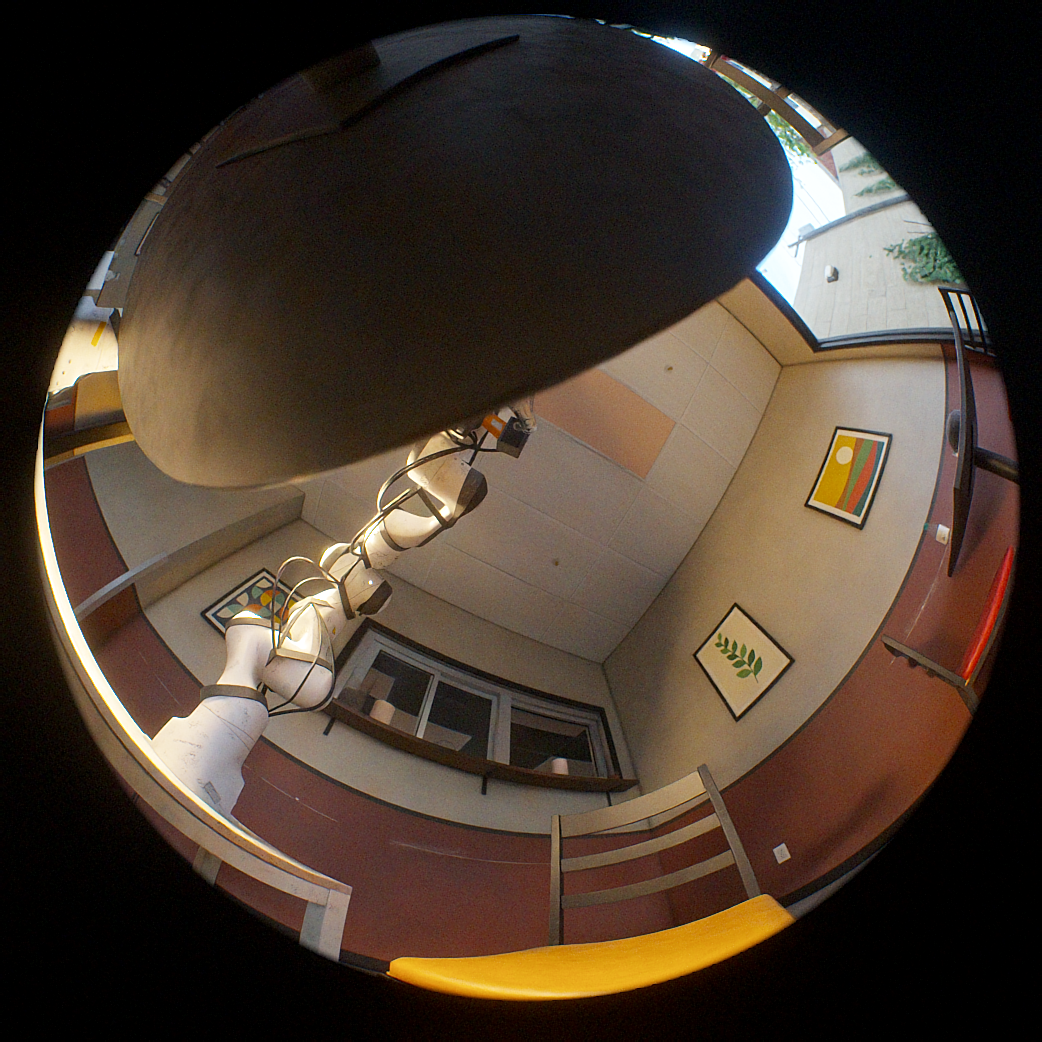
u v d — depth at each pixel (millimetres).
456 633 2205
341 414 119
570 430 2132
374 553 671
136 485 762
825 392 1400
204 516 1184
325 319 105
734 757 996
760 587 1532
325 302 102
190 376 102
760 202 79
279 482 128
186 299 80
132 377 85
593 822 402
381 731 1061
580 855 809
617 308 109
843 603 901
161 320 78
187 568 961
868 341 859
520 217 95
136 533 628
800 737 728
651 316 110
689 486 2274
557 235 98
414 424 121
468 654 2057
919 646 340
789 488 1592
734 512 2079
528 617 2572
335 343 109
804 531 1352
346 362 112
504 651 2292
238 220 68
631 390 2049
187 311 85
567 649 2691
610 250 100
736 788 833
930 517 465
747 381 2023
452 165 81
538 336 113
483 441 2149
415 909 302
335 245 92
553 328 112
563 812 1087
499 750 1411
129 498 664
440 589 2481
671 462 2218
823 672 829
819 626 991
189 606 874
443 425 124
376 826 647
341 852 434
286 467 124
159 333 82
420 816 801
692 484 2270
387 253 97
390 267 100
